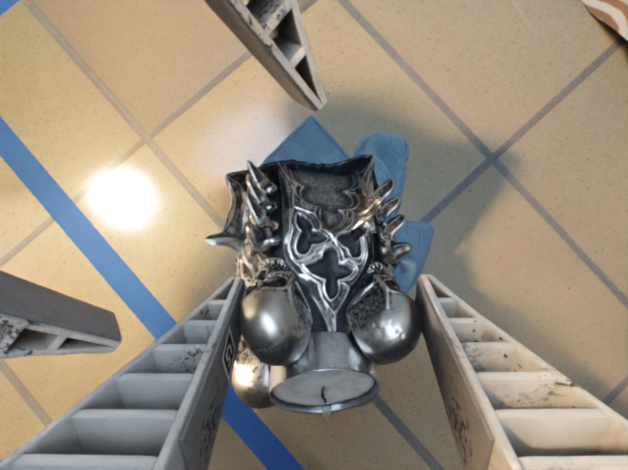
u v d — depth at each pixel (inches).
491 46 11.41
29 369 10.51
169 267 10.78
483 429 3.36
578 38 11.45
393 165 10.50
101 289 10.71
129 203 10.92
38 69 11.23
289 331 4.94
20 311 4.18
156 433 3.56
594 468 2.94
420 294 5.60
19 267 10.74
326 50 11.35
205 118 11.15
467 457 3.76
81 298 10.68
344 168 7.09
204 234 10.86
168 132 11.10
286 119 11.16
